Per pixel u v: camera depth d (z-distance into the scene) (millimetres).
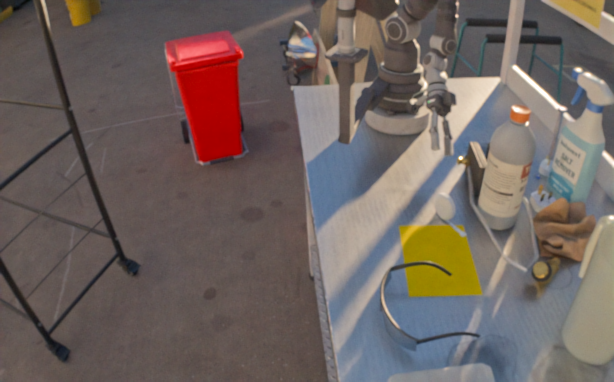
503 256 769
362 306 746
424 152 1097
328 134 1174
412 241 860
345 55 785
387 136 1159
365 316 730
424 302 747
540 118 1219
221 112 2359
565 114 1103
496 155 790
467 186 988
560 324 690
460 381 610
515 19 1267
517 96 1337
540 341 668
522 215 906
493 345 671
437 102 914
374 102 1044
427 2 954
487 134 1159
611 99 758
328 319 740
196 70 2125
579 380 603
